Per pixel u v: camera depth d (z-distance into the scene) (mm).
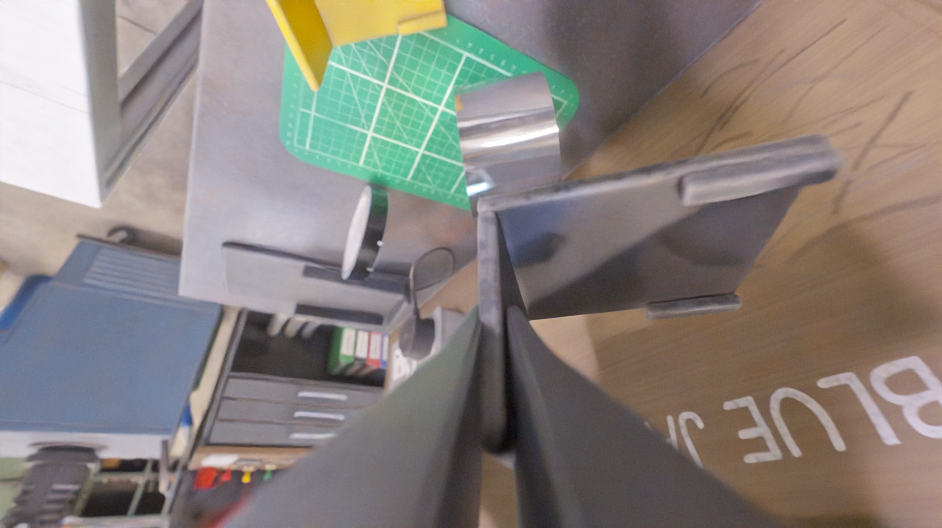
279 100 306
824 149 89
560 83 307
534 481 50
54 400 1212
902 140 187
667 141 304
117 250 1526
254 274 489
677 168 95
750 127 251
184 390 1419
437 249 474
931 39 188
